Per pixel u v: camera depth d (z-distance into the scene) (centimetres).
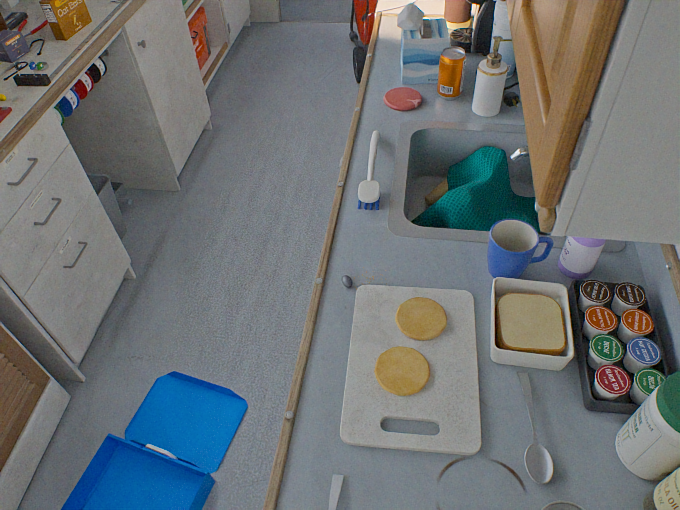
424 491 73.1
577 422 78.2
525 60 60.4
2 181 142.4
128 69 208.8
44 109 153.1
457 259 100.7
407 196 126.3
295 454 77.7
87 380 191.2
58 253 168.8
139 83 213.2
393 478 74.6
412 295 94.4
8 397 154.0
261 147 277.3
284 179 259.1
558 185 46.9
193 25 298.1
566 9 43.7
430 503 72.0
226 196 253.4
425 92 139.2
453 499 72.2
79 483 157.9
